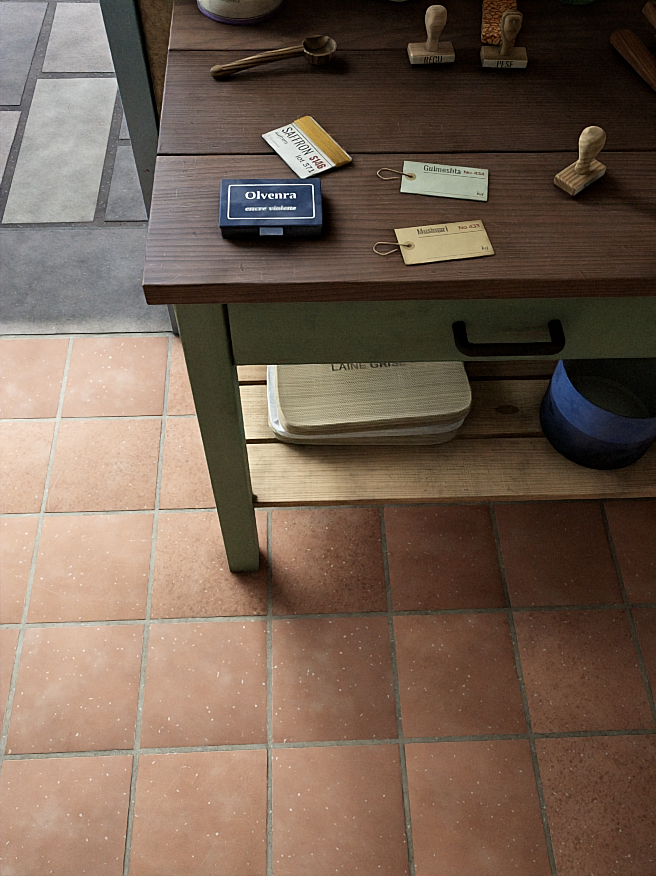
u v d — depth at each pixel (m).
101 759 1.308
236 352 0.930
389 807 1.280
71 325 1.795
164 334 1.793
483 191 0.878
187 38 1.022
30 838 1.244
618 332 0.929
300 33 1.034
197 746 1.324
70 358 1.746
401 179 0.888
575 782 1.307
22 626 1.425
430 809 1.279
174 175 0.883
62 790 1.281
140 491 1.574
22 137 2.143
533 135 0.935
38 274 1.875
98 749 1.316
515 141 0.928
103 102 2.225
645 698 1.382
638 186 0.891
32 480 1.582
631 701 1.379
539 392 1.454
